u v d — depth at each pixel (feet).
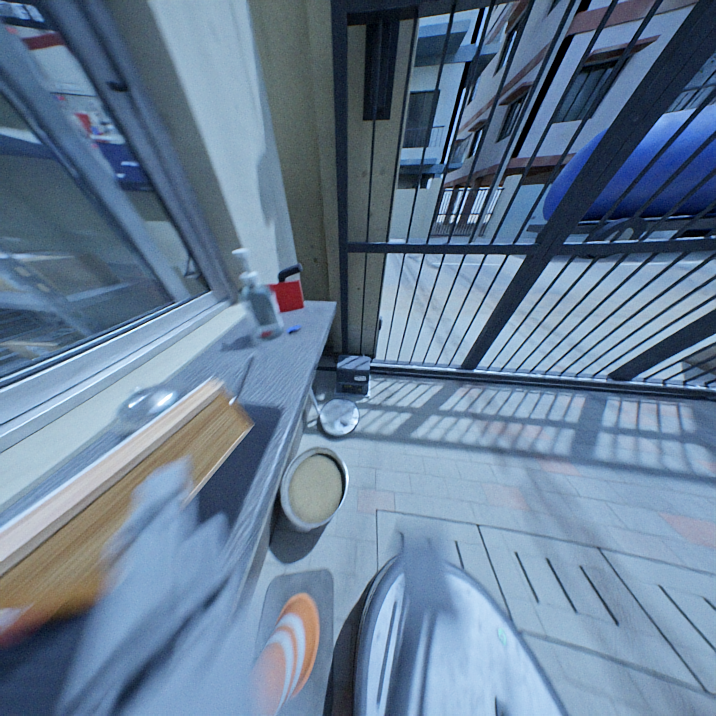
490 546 2.710
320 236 3.807
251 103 1.734
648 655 2.208
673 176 2.522
